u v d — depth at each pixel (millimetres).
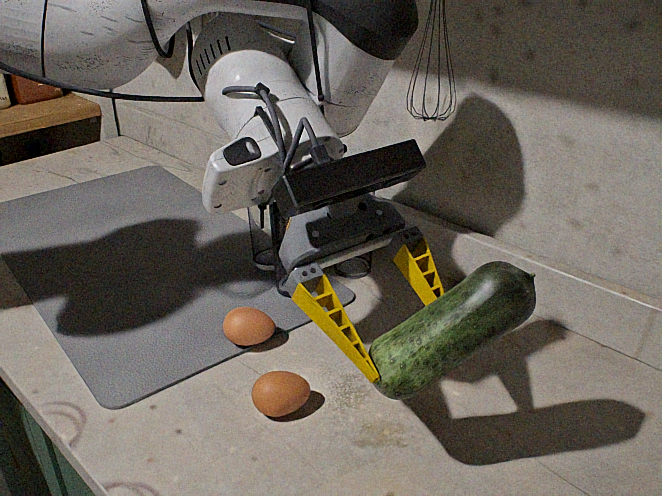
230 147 502
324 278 484
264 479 529
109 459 550
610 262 676
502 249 736
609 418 587
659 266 639
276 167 526
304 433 575
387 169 483
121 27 516
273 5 523
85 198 1043
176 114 1221
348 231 506
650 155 607
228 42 559
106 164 1195
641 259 650
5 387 934
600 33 601
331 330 473
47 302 765
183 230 933
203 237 913
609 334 672
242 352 678
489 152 738
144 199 1036
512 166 722
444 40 673
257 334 663
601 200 659
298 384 583
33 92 1354
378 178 477
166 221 961
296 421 588
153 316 736
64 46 516
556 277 695
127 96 565
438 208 824
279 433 575
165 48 1167
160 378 638
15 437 1033
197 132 1139
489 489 517
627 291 652
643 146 609
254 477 531
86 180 1125
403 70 786
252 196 546
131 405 610
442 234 793
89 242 903
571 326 703
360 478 528
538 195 711
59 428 584
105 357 669
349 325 471
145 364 658
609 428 576
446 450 555
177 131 1180
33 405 614
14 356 680
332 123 616
